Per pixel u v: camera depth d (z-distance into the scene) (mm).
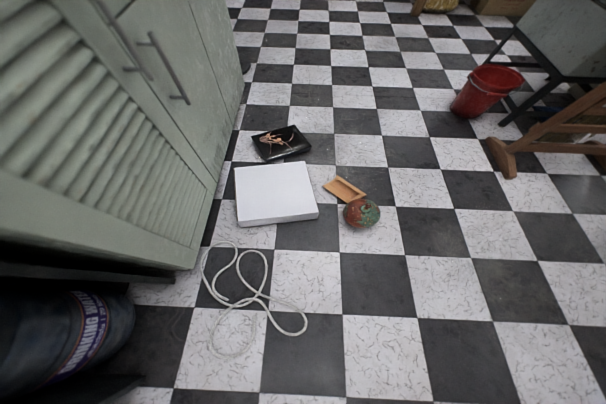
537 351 676
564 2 906
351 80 1362
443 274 787
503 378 642
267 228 868
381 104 1251
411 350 674
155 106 482
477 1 1872
